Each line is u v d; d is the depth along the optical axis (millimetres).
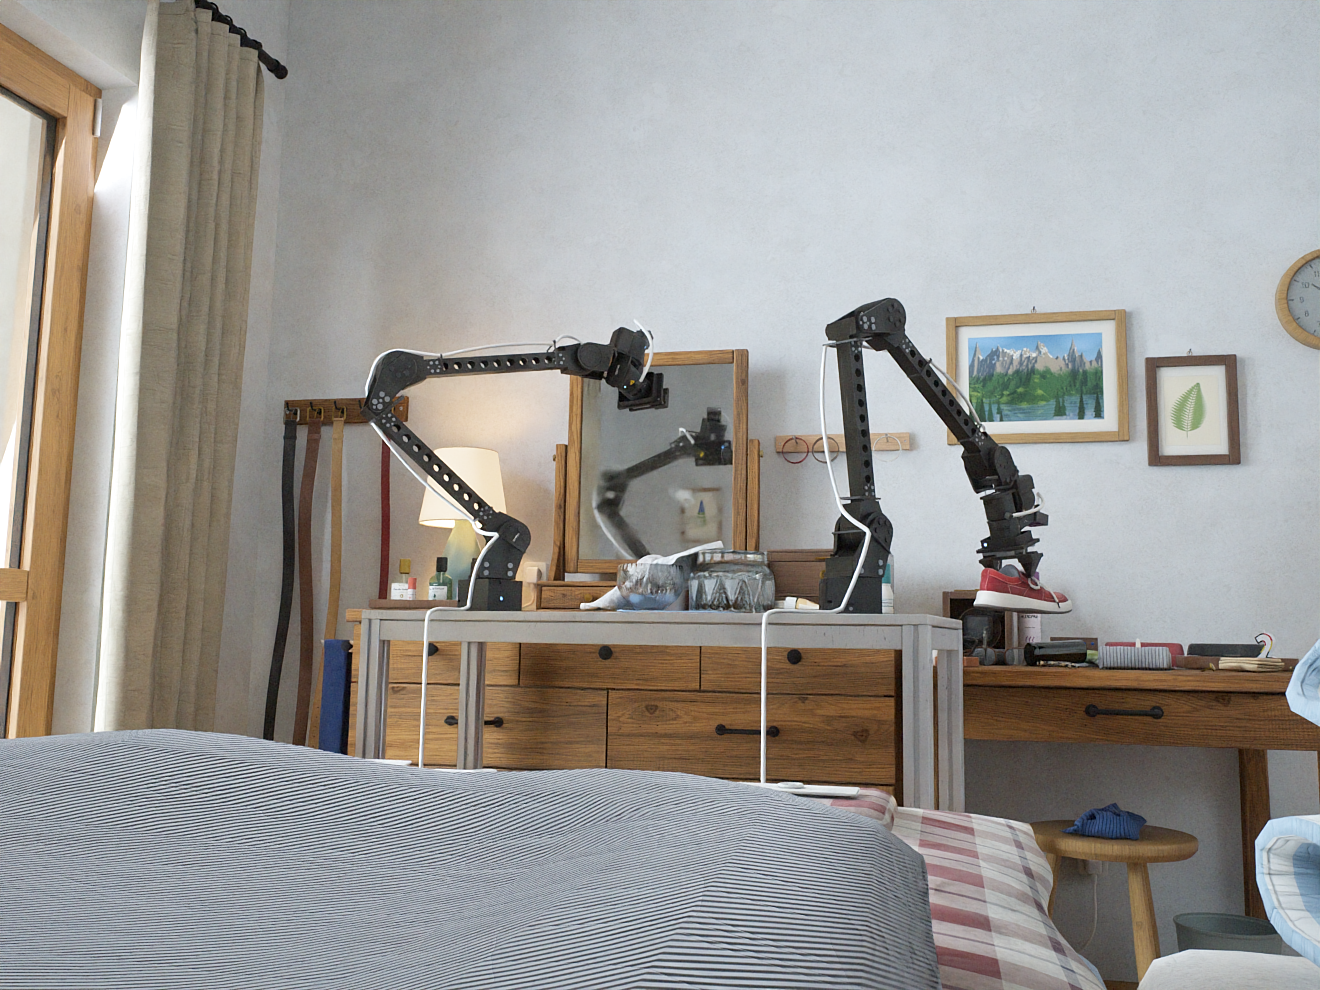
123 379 2550
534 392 3162
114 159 2816
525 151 3256
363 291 3318
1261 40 2841
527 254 3216
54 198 2680
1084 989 441
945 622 1968
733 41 3154
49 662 2626
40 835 379
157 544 2567
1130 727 2111
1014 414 2858
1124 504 2783
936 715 2189
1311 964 920
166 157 2659
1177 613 2727
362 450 3258
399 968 239
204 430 2753
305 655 3184
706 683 2455
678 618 1949
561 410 3138
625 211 3166
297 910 308
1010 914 549
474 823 399
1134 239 2852
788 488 2972
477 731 2476
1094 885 2643
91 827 388
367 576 3208
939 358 2925
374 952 260
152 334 2604
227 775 436
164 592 2645
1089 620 2769
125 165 2807
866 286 2989
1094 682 2114
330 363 3314
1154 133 2872
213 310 2793
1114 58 2916
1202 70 2864
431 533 3180
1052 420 2836
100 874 339
